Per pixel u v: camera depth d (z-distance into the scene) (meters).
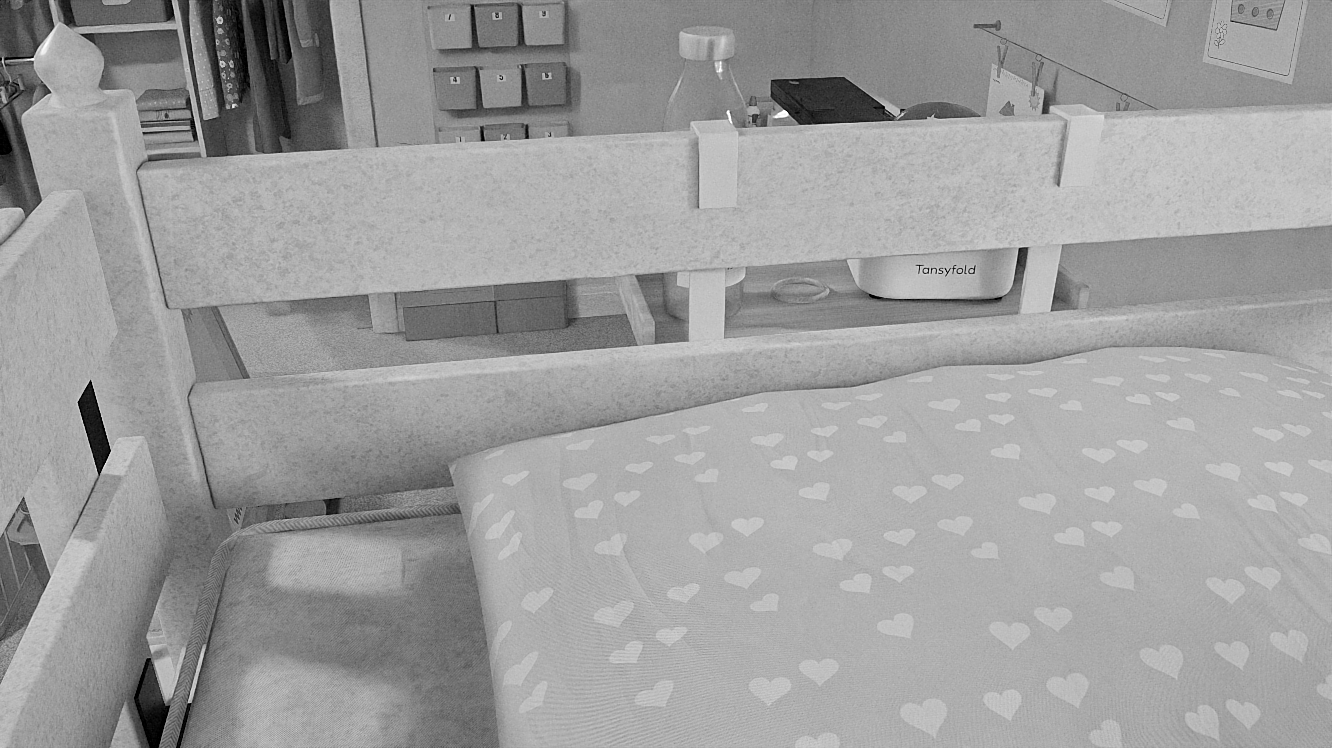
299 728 0.550
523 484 0.579
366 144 3.674
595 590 0.495
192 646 0.613
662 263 0.715
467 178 0.665
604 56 3.702
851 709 0.408
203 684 0.587
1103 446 0.543
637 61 3.731
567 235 0.694
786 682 0.421
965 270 0.820
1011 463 0.535
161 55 4.096
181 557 0.732
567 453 0.597
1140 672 0.417
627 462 0.572
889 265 0.820
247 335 3.981
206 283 0.664
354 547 0.682
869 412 0.594
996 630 0.437
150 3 3.731
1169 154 0.748
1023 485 0.518
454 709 0.563
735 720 0.409
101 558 0.579
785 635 0.443
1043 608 0.445
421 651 0.601
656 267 0.715
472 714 0.560
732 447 0.574
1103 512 0.496
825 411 0.604
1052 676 0.416
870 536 0.495
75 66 0.588
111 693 0.574
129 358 0.661
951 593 0.456
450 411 0.736
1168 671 0.418
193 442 0.703
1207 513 0.494
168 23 3.752
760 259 0.727
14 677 0.487
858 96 2.948
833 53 3.594
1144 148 0.742
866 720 0.404
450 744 0.541
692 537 0.510
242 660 0.592
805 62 3.842
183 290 0.663
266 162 0.639
